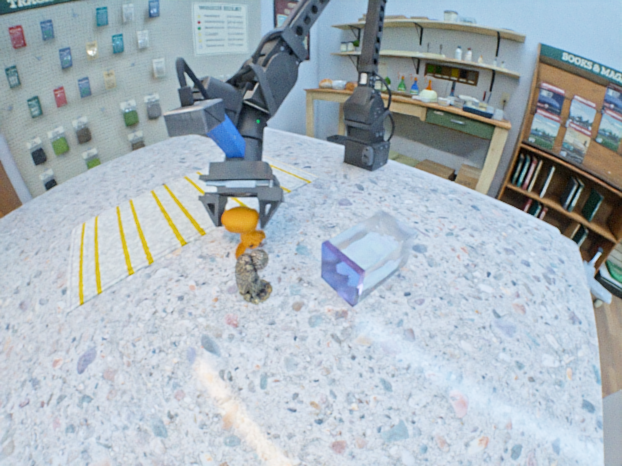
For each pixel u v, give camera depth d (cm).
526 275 27.1
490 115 115.5
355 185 49.6
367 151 52.7
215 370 18.0
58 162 97.7
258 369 18.6
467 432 12.4
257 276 24.0
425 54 155.7
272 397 16.5
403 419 14.6
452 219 39.5
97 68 94.2
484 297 24.8
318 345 21.0
